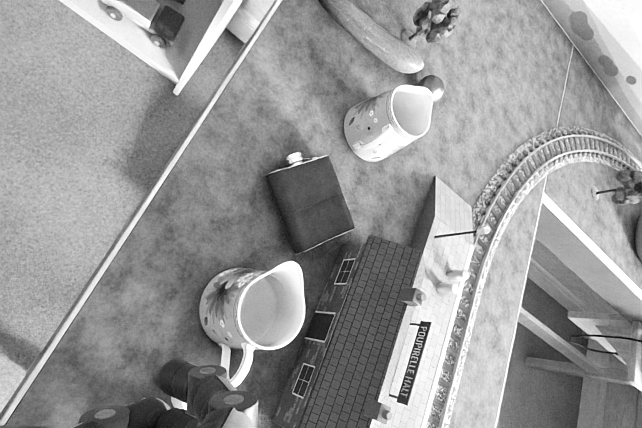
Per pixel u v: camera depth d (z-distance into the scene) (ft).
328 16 1.926
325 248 1.731
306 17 1.854
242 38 4.767
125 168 3.926
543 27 3.058
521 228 2.531
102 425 0.559
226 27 4.711
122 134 3.955
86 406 1.202
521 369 6.771
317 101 1.819
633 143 3.660
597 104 3.372
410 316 1.602
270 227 1.606
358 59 1.990
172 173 1.432
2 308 3.282
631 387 7.110
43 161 3.575
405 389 1.564
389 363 1.385
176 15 3.815
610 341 4.024
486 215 2.307
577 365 6.184
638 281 3.314
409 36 2.200
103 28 3.769
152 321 1.330
